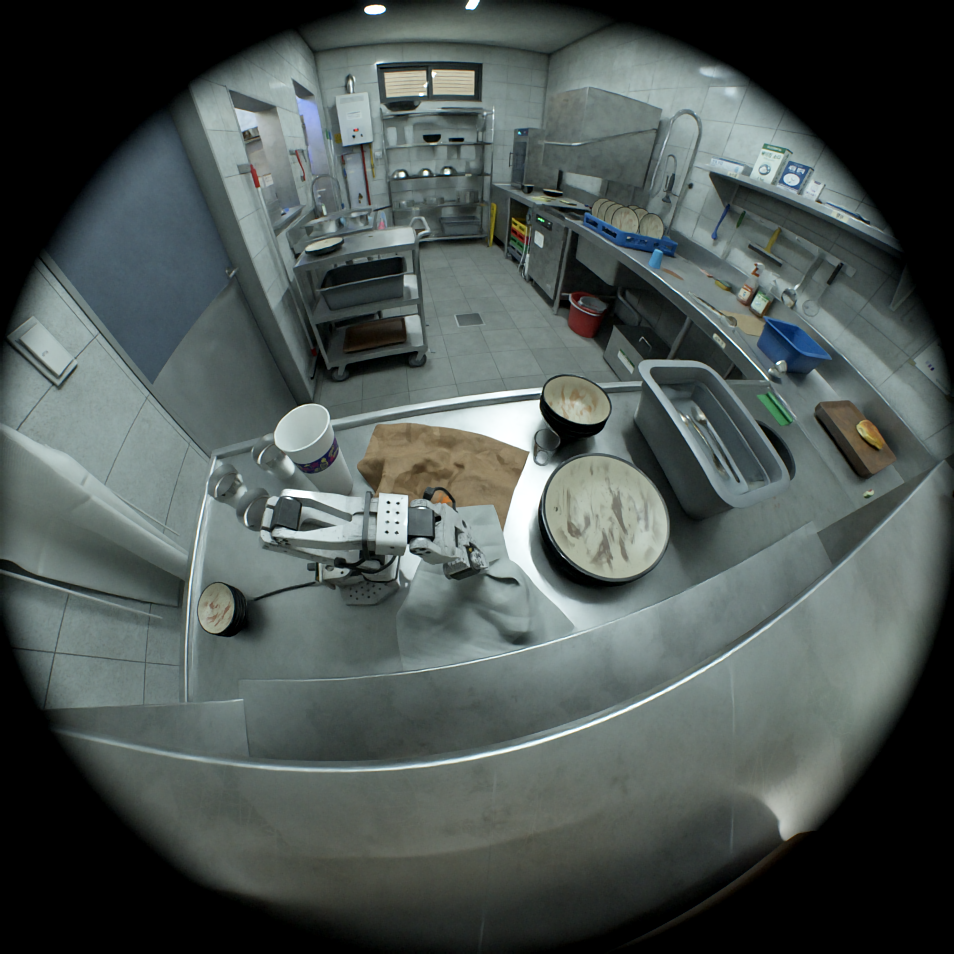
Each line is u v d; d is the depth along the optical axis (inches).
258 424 50.60
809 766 2.52
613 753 3.32
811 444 25.46
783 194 24.20
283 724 11.58
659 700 3.69
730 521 20.21
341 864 2.30
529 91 75.95
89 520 10.92
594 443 23.84
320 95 63.37
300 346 66.12
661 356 67.75
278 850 2.27
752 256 41.54
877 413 26.24
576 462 20.39
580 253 72.48
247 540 19.05
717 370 63.30
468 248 134.51
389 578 14.76
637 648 14.13
